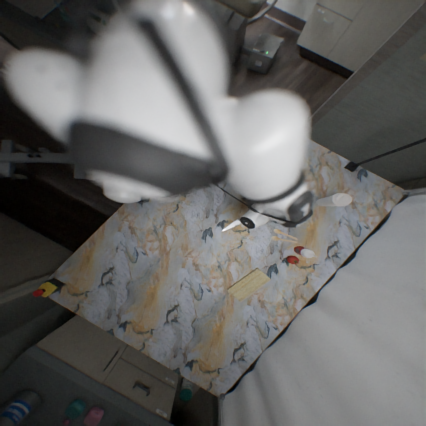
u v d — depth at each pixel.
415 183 0.886
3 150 1.433
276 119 0.089
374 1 1.128
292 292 0.685
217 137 0.096
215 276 0.688
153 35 0.068
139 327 0.673
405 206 0.668
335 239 0.700
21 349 0.943
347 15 1.245
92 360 0.758
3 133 1.596
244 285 0.680
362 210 0.709
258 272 0.678
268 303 0.682
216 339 0.672
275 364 0.596
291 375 0.533
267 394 0.543
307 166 0.720
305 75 1.652
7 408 0.587
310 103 1.633
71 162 0.082
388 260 0.572
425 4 0.407
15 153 1.381
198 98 0.082
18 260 1.057
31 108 0.106
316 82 1.648
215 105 0.099
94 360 0.762
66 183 1.569
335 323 0.555
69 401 0.648
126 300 0.679
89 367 0.728
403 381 0.357
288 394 0.496
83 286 0.682
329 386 0.440
